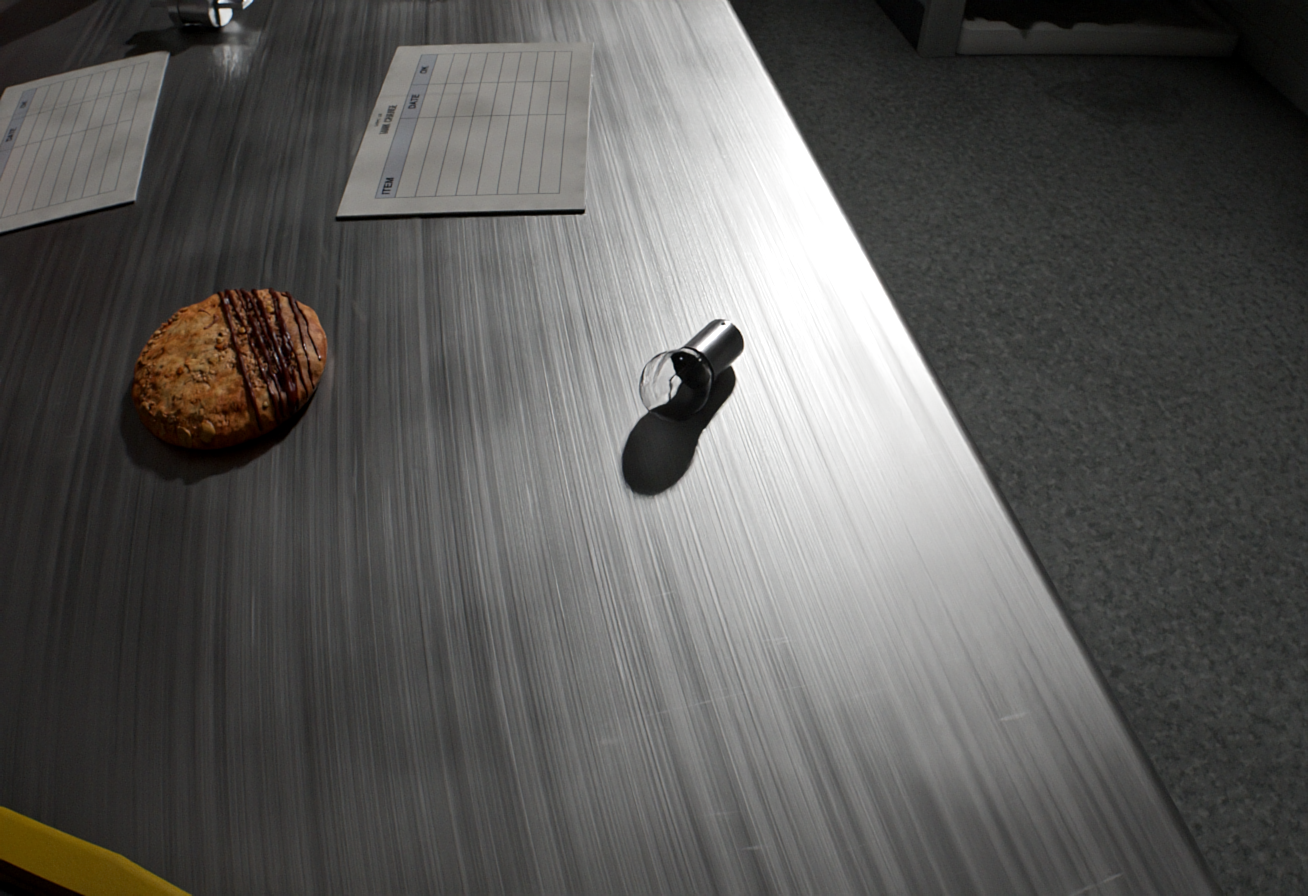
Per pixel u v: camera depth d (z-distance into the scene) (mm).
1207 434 1704
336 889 207
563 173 426
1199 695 1326
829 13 2630
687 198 430
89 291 328
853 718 273
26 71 430
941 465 346
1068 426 1662
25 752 203
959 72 2497
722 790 251
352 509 289
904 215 2009
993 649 297
